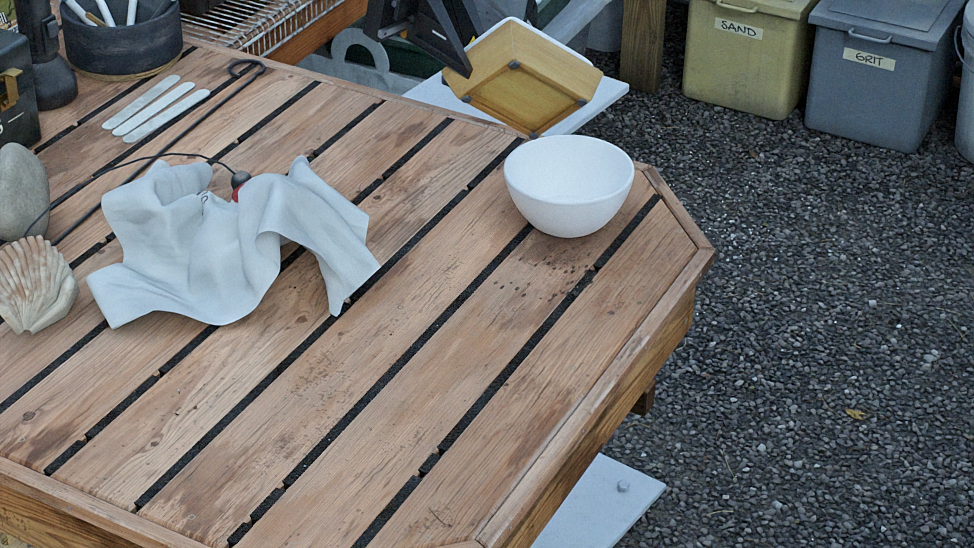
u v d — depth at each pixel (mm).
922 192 3331
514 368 1539
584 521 2499
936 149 3487
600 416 1564
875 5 3421
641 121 3581
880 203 3306
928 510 2550
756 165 3422
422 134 1910
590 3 3278
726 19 3517
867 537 2496
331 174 1834
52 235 1728
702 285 3056
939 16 3387
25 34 1919
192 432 1459
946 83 3575
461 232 1735
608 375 1530
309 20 2278
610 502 2535
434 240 1722
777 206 3288
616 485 2567
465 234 1732
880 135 3464
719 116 3602
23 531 1476
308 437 1454
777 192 3332
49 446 1442
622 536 2497
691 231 1738
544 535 2473
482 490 1396
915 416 2734
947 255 3139
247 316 1607
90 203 1781
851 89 3447
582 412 1484
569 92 1513
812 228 3218
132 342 1570
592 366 1541
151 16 2120
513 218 1758
